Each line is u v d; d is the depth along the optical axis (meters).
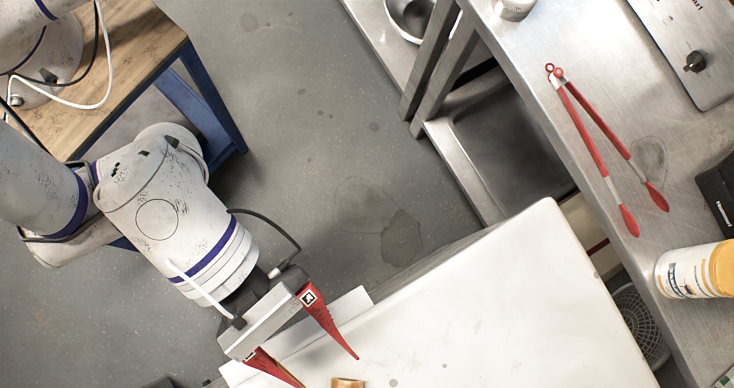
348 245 1.695
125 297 1.620
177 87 1.590
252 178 1.710
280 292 0.587
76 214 0.620
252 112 1.745
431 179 1.745
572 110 0.832
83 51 0.913
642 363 0.844
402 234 1.710
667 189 0.845
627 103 0.865
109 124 0.926
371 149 1.749
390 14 1.575
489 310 0.844
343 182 1.726
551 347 0.840
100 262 1.632
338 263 1.683
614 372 0.839
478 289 0.849
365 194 1.724
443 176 1.749
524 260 0.861
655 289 0.815
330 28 1.809
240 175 1.709
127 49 0.919
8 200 0.492
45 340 1.574
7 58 0.750
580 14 0.887
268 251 1.676
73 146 0.884
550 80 0.855
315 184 1.719
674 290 0.770
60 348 1.574
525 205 1.543
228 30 1.787
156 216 0.561
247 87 1.757
